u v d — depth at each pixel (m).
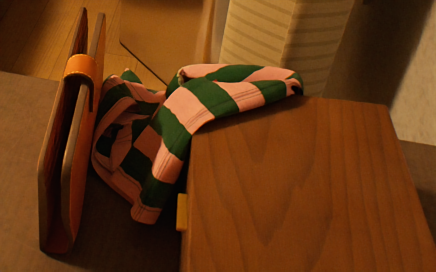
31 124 0.543
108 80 0.571
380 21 0.816
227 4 1.506
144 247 0.442
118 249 0.440
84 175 0.453
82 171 0.438
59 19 2.054
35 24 2.027
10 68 1.835
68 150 0.388
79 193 0.429
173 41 1.673
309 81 0.723
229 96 0.443
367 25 0.878
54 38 1.965
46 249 0.434
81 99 0.428
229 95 0.444
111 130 0.532
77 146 0.398
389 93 0.735
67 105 0.458
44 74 1.815
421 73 0.640
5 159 0.509
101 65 0.515
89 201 0.475
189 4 1.553
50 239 0.442
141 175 0.472
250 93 0.442
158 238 0.449
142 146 0.484
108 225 0.457
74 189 0.401
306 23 0.668
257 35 0.787
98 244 0.444
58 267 0.428
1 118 0.549
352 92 0.908
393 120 0.707
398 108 0.696
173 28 1.652
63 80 0.443
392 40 0.753
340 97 0.977
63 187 0.388
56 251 0.434
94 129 0.524
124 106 0.521
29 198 0.476
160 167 0.431
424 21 0.653
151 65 1.819
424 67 0.634
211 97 0.446
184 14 1.586
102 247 0.442
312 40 0.685
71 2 2.143
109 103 0.531
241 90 0.446
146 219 0.434
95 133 0.511
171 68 1.726
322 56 0.703
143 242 0.446
